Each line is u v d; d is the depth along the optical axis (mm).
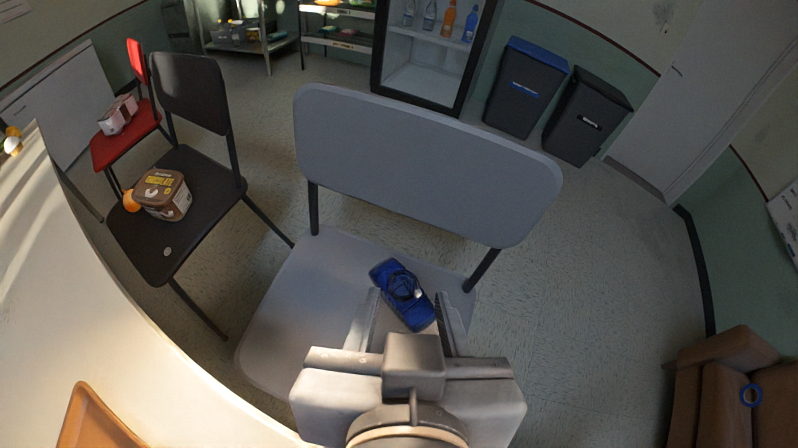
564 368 914
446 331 205
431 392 117
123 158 1194
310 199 528
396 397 118
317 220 579
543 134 1767
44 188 234
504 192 371
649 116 1435
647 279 1229
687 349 751
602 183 1649
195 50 1801
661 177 1716
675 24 748
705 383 533
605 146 1715
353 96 337
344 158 419
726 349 506
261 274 980
